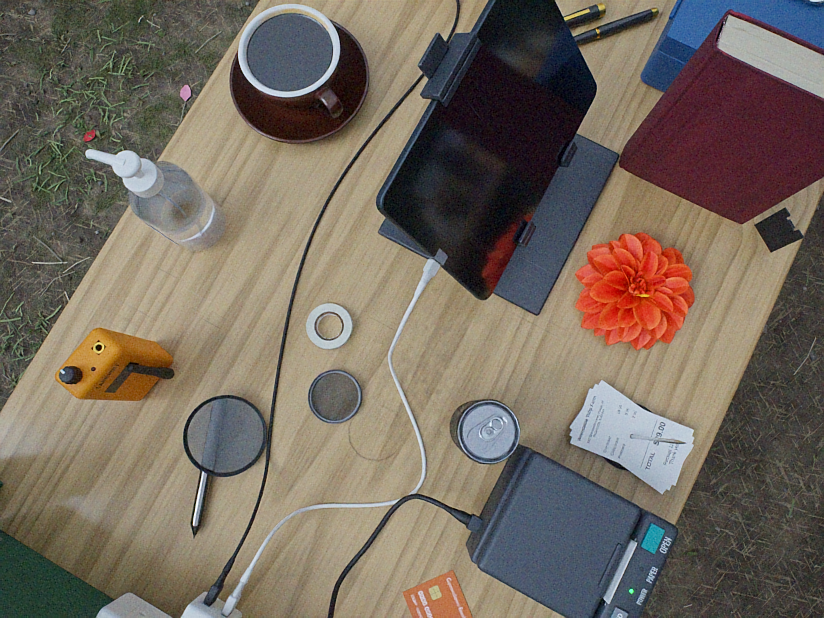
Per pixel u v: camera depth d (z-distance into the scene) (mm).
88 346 519
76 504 612
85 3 1701
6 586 524
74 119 1645
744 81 458
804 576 1442
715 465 1485
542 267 638
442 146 484
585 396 625
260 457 618
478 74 490
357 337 637
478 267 556
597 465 614
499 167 539
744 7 599
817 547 1452
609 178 663
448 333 637
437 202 497
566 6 696
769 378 1518
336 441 620
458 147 496
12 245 1589
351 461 617
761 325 636
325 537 605
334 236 655
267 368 633
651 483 600
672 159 600
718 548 1454
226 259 652
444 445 619
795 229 652
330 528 607
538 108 555
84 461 619
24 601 518
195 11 1694
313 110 669
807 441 1493
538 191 589
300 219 658
